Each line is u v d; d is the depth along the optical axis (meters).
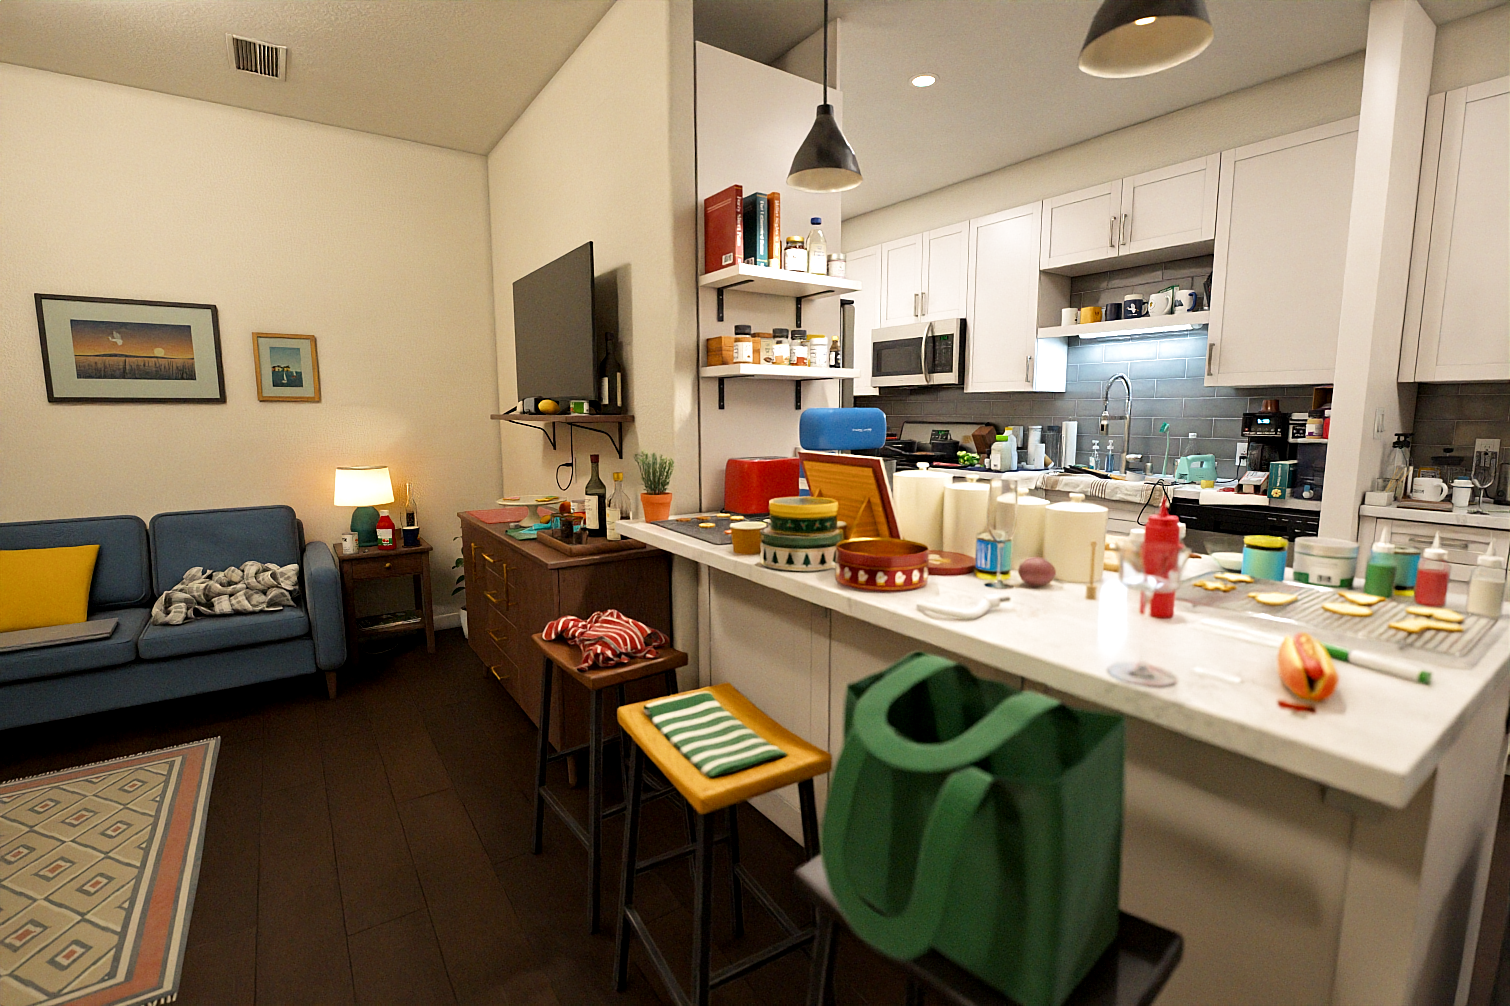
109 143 2.989
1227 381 3.181
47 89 2.860
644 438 2.491
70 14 2.446
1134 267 3.800
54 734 2.684
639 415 2.511
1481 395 2.731
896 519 1.637
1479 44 2.447
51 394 2.954
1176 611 1.209
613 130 2.507
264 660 2.833
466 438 3.982
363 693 3.095
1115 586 1.383
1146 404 3.806
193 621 2.745
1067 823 0.669
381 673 3.333
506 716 2.866
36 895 1.776
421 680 3.248
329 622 2.938
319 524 3.606
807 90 2.465
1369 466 2.600
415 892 1.812
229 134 3.222
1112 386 3.954
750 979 1.535
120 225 3.039
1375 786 0.682
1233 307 3.142
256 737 2.672
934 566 1.487
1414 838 0.888
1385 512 2.511
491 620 2.850
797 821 2.019
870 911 0.736
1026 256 3.978
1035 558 1.371
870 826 0.872
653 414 2.417
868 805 0.872
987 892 0.759
